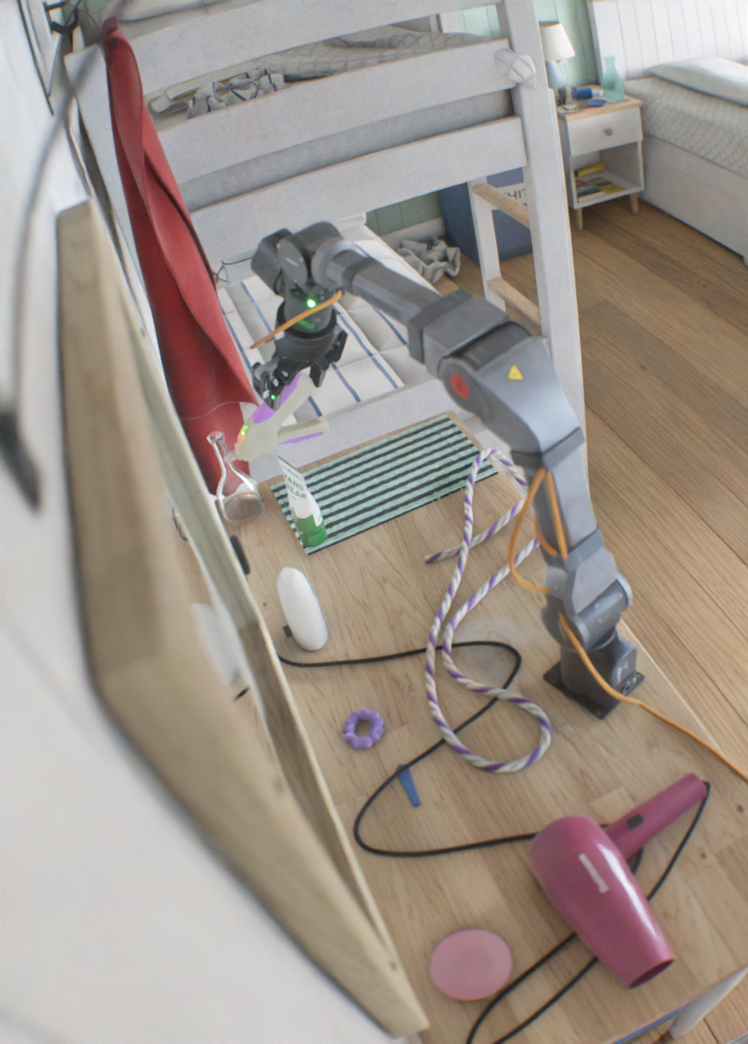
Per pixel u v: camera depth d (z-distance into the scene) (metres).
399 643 1.069
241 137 1.309
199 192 1.378
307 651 1.088
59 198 0.676
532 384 0.761
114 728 0.252
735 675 1.758
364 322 2.146
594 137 3.222
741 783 0.817
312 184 1.400
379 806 0.898
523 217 1.765
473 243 3.360
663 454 2.349
